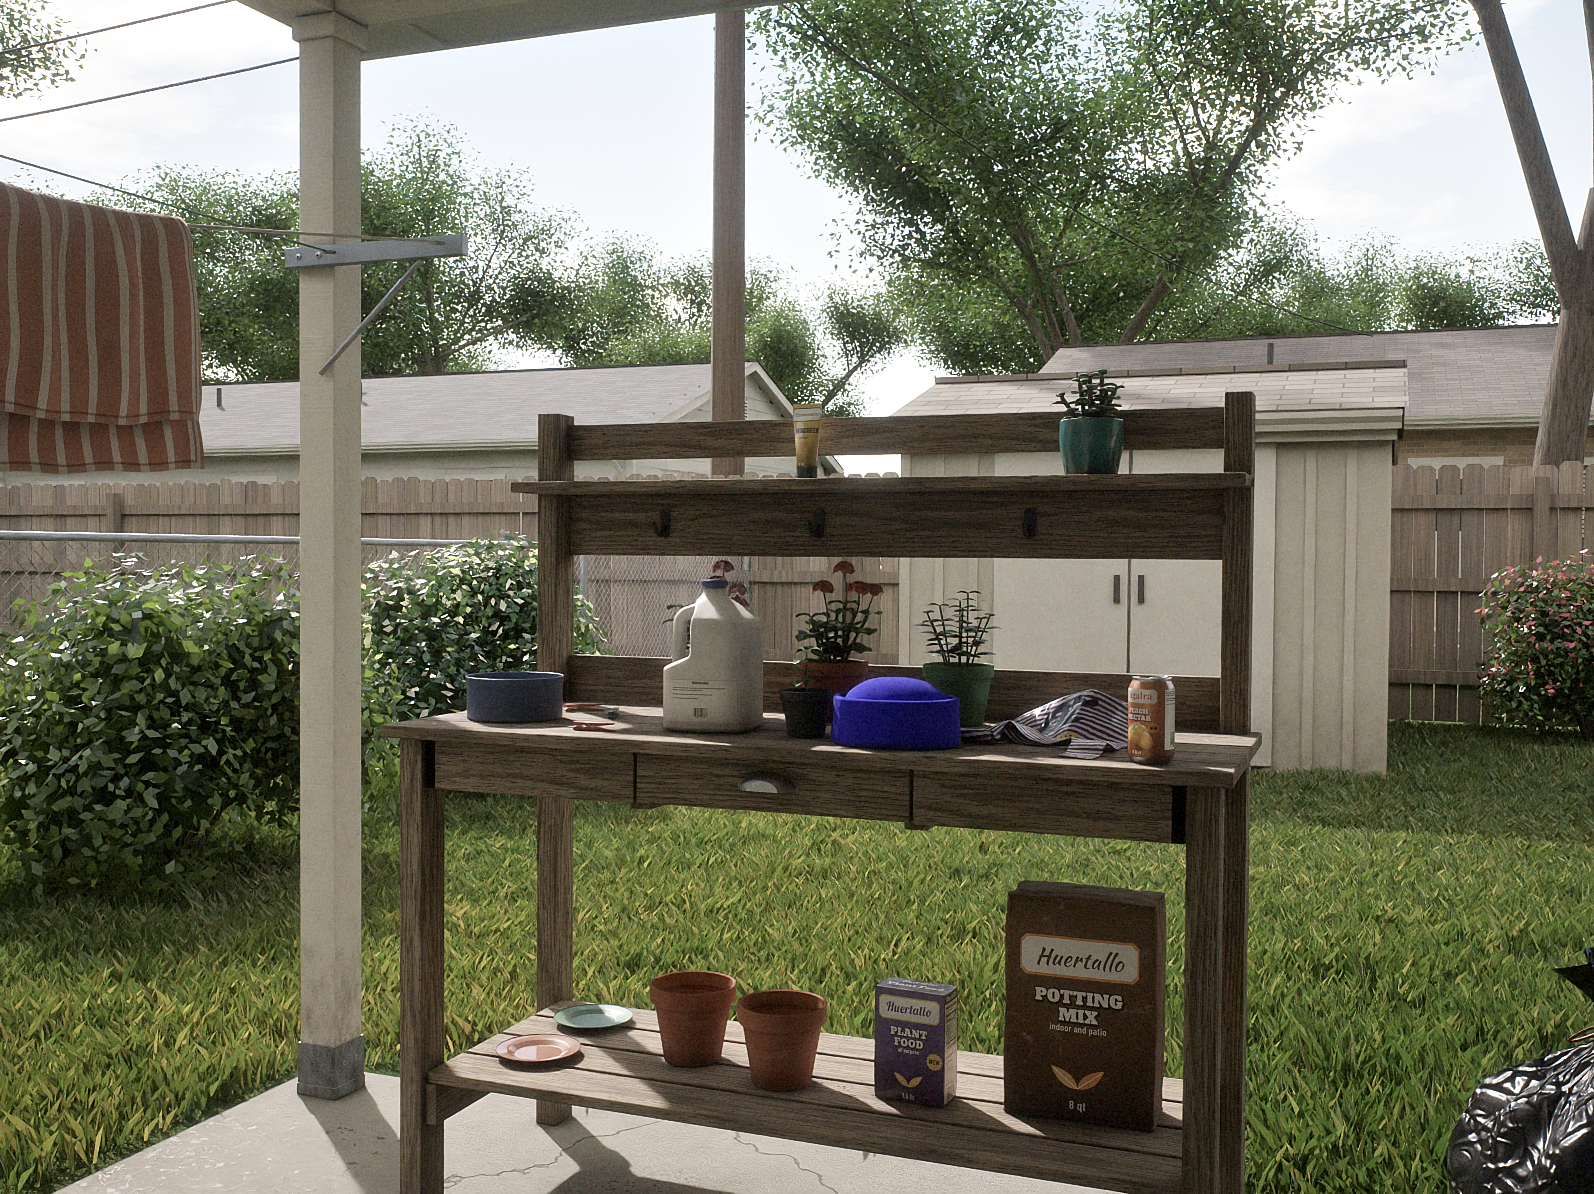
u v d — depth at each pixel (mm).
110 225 2174
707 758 2384
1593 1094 2153
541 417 2986
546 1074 2586
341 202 3123
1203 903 2102
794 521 2846
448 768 2562
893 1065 2473
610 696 2997
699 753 2348
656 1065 2636
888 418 2774
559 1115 3025
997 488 2593
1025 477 2534
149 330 2256
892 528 2776
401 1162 2603
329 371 3115
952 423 2730
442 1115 2605
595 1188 2718
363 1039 3231
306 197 3126
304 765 3160
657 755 2416
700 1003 2596
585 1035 2797
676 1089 2518
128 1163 2814
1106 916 2361
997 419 2700
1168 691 2132
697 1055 2620
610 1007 2928
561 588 2999
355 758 3195
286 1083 3244
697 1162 2837
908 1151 2283
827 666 2616
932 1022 2441
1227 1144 2535
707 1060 2630
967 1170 2809
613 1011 2911
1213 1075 2102
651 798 2422
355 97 3160
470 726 2552
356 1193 2689
